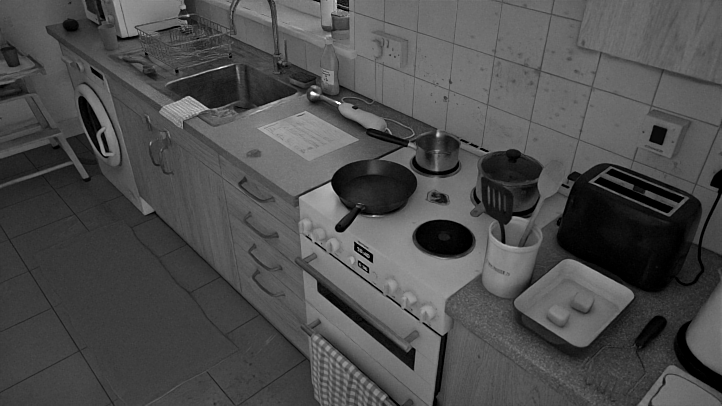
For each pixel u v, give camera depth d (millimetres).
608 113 1420
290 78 2208
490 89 1667
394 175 1622
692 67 943
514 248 1141
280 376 2156
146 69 2309
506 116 1662
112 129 2764
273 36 2225
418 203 1539
